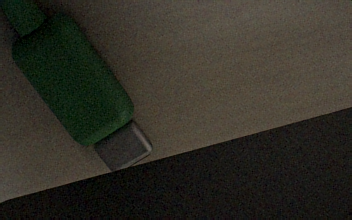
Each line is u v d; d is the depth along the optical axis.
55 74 0.133
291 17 0.135
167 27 0.136
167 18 0.136
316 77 0.139
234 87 0.140
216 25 0.136
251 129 0.143
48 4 0.135
